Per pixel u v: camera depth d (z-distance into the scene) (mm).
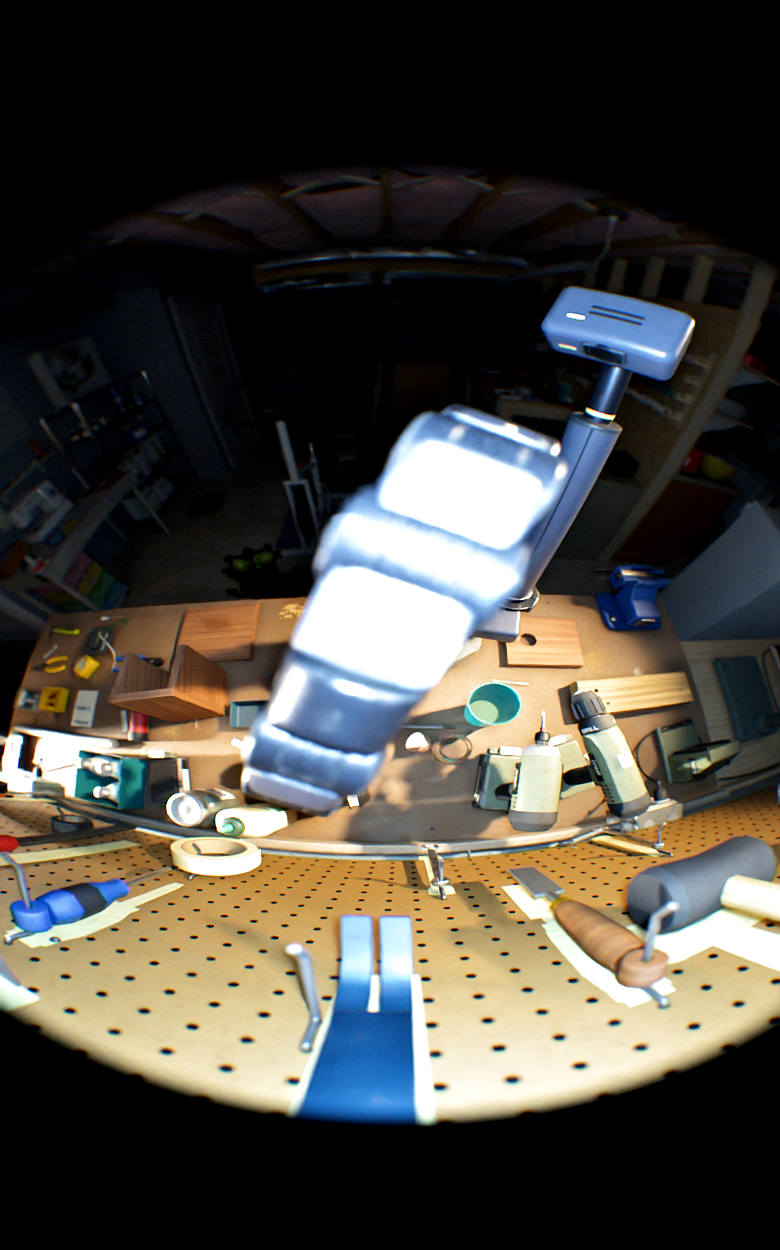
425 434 102
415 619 101
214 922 154
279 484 2503
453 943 148
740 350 434
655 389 980
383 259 931
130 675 517
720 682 710
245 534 2174
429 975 106
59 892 95
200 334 1377
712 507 1409
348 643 104
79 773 488
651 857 257
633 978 58
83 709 635
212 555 2077
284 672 120
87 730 609
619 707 611
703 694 703
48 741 583
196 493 2519
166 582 1967
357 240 723
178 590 1927
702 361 587
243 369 2258
